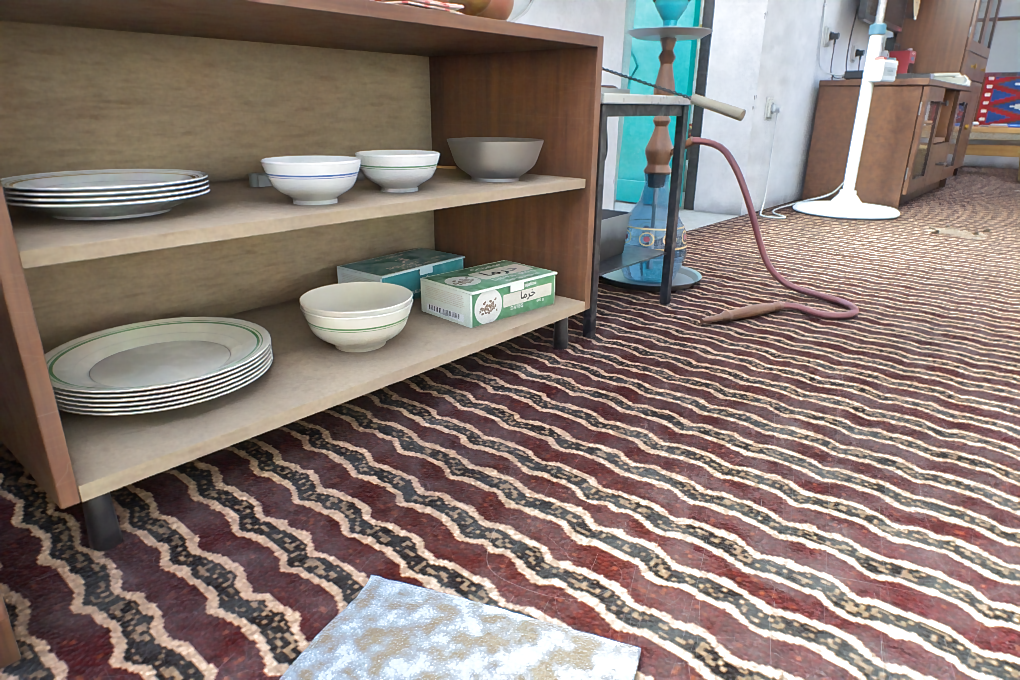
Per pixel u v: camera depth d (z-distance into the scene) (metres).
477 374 1.028
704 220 2.460
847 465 0.776
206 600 0.555
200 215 0.669
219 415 0.693
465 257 1.274
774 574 0.593
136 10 0.643
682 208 2.748
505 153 0.946
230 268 1.008
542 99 1.065
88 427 0.665
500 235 1.200
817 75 2.878
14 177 0.667
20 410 0.562
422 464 0.769
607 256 1.285
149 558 0.605
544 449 0.805
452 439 0.827
